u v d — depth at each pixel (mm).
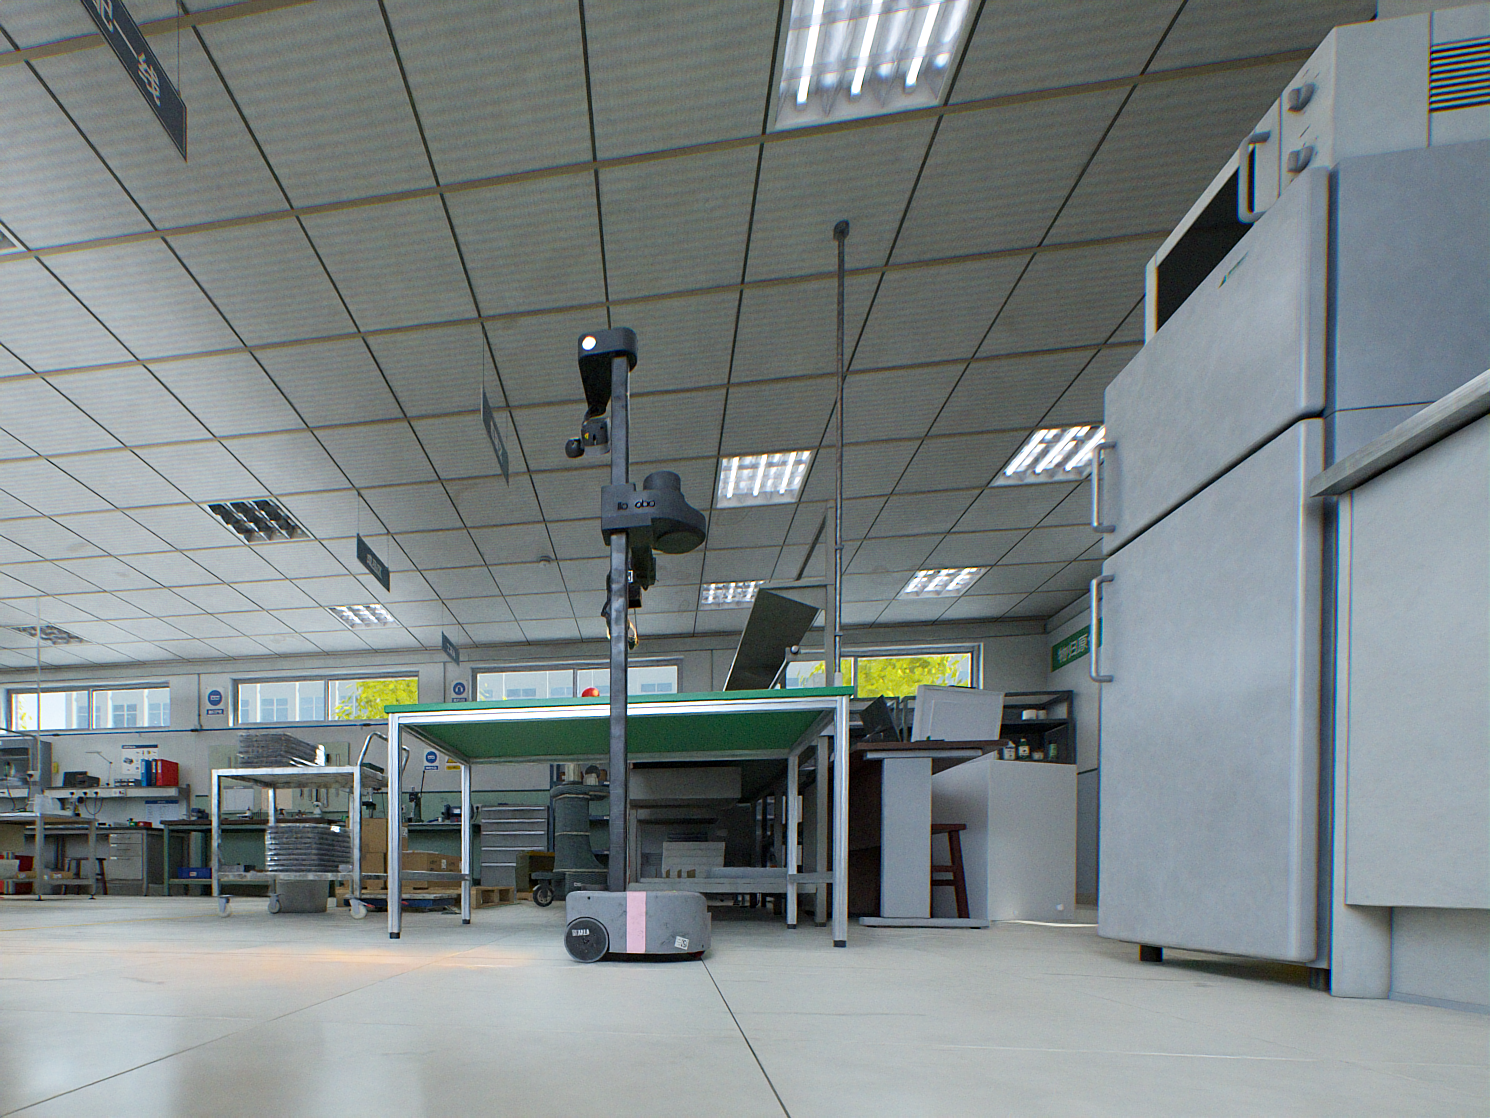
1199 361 1340
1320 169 1120
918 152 2432
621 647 1491
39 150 2437
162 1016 890
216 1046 730
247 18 2062
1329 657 1127
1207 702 1316
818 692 1877
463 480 4427
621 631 1490
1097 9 2029
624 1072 638
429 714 2076
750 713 2082
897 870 2716
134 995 1051
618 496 1472
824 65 2196
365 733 7816
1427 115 1125
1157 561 1451
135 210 2655
